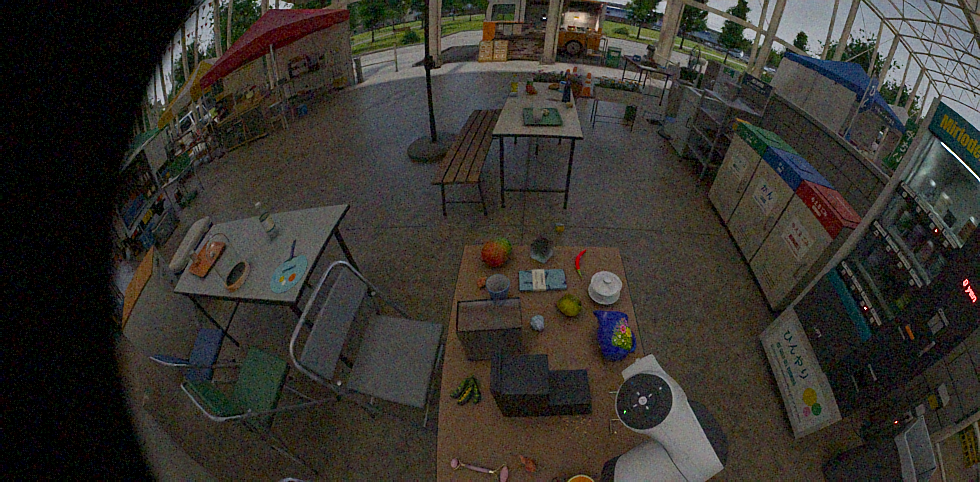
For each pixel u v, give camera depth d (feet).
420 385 3.050
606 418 2.433
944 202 2.139
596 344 2.901
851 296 3.608
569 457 2.163
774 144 6.503
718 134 8.358
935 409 2.761
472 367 2.528
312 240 3.073
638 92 11.083
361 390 2.795
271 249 2.795
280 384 2.428
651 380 1.105
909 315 2.455
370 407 2.719
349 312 2.779
